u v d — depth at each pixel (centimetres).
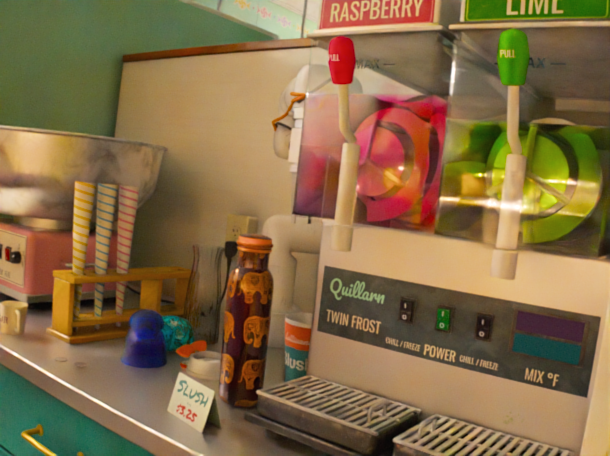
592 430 46.3
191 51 175.2
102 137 130.7
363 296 87.1
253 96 161.5
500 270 63.1
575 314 69.8
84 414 88.7
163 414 85.4
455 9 75.0
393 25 74.8
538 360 72.2
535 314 72.5
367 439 71.0
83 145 129.4
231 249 155.8
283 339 131.2
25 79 170.3
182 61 178.5
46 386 95.1
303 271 150.5
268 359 121.1
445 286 79.9
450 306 79.1
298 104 109.4
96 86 191.1
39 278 134.6
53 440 97.1
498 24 66.2
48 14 173.1
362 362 87.0
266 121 158.6
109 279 119.6
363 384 86.8
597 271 68.5
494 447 68.4
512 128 61.1
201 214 171.7
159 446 78.2
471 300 77.7
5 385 107.3
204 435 80.0
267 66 159.0
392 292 84.4
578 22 60.9
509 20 66.1
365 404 80.2
